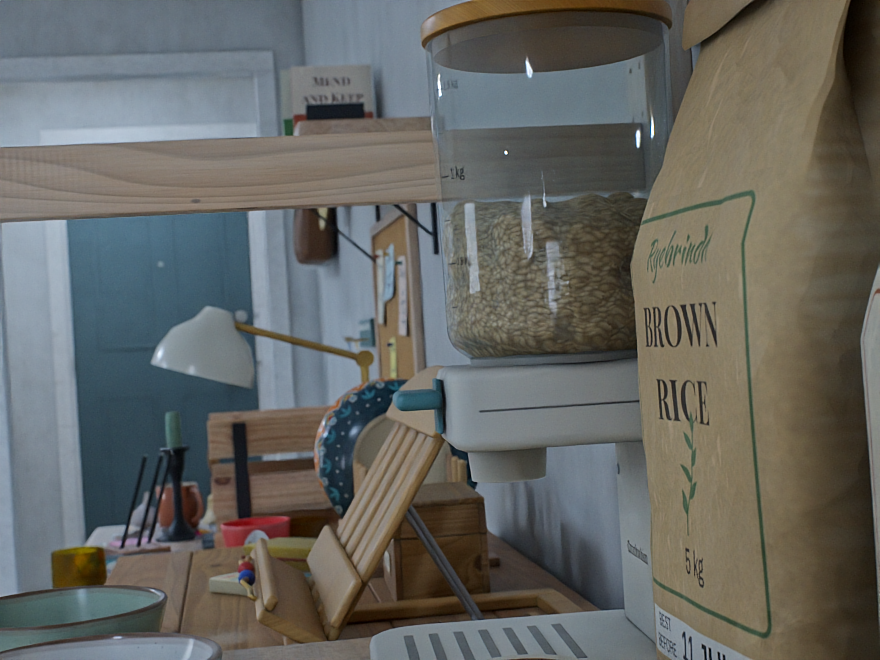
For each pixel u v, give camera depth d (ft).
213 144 2.899
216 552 5.629
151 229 21.057
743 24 2.080
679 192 2.012
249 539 5.652
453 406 2.401
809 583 1.670
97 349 20.916
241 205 2.906
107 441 20.907
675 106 3.008
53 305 20.787
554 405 2.393
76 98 20.915
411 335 8.003
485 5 2.386
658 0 2.452
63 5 15.788
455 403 2.396
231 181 2.903
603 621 2.719
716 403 1.819
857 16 1.754
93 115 20.948
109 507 20.899
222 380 6.277
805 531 1.670
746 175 1.766
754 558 1.739
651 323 2.053
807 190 1.670
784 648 1.698
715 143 1.937
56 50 15.770
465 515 4.284
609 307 2.377
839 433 1.664
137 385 20.997
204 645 2.122
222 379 6.277
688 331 1.912
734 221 1.755
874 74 1.727
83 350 20.885
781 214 1.676
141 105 21.056
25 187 2.841
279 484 7.572
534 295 2.377
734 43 2.071
